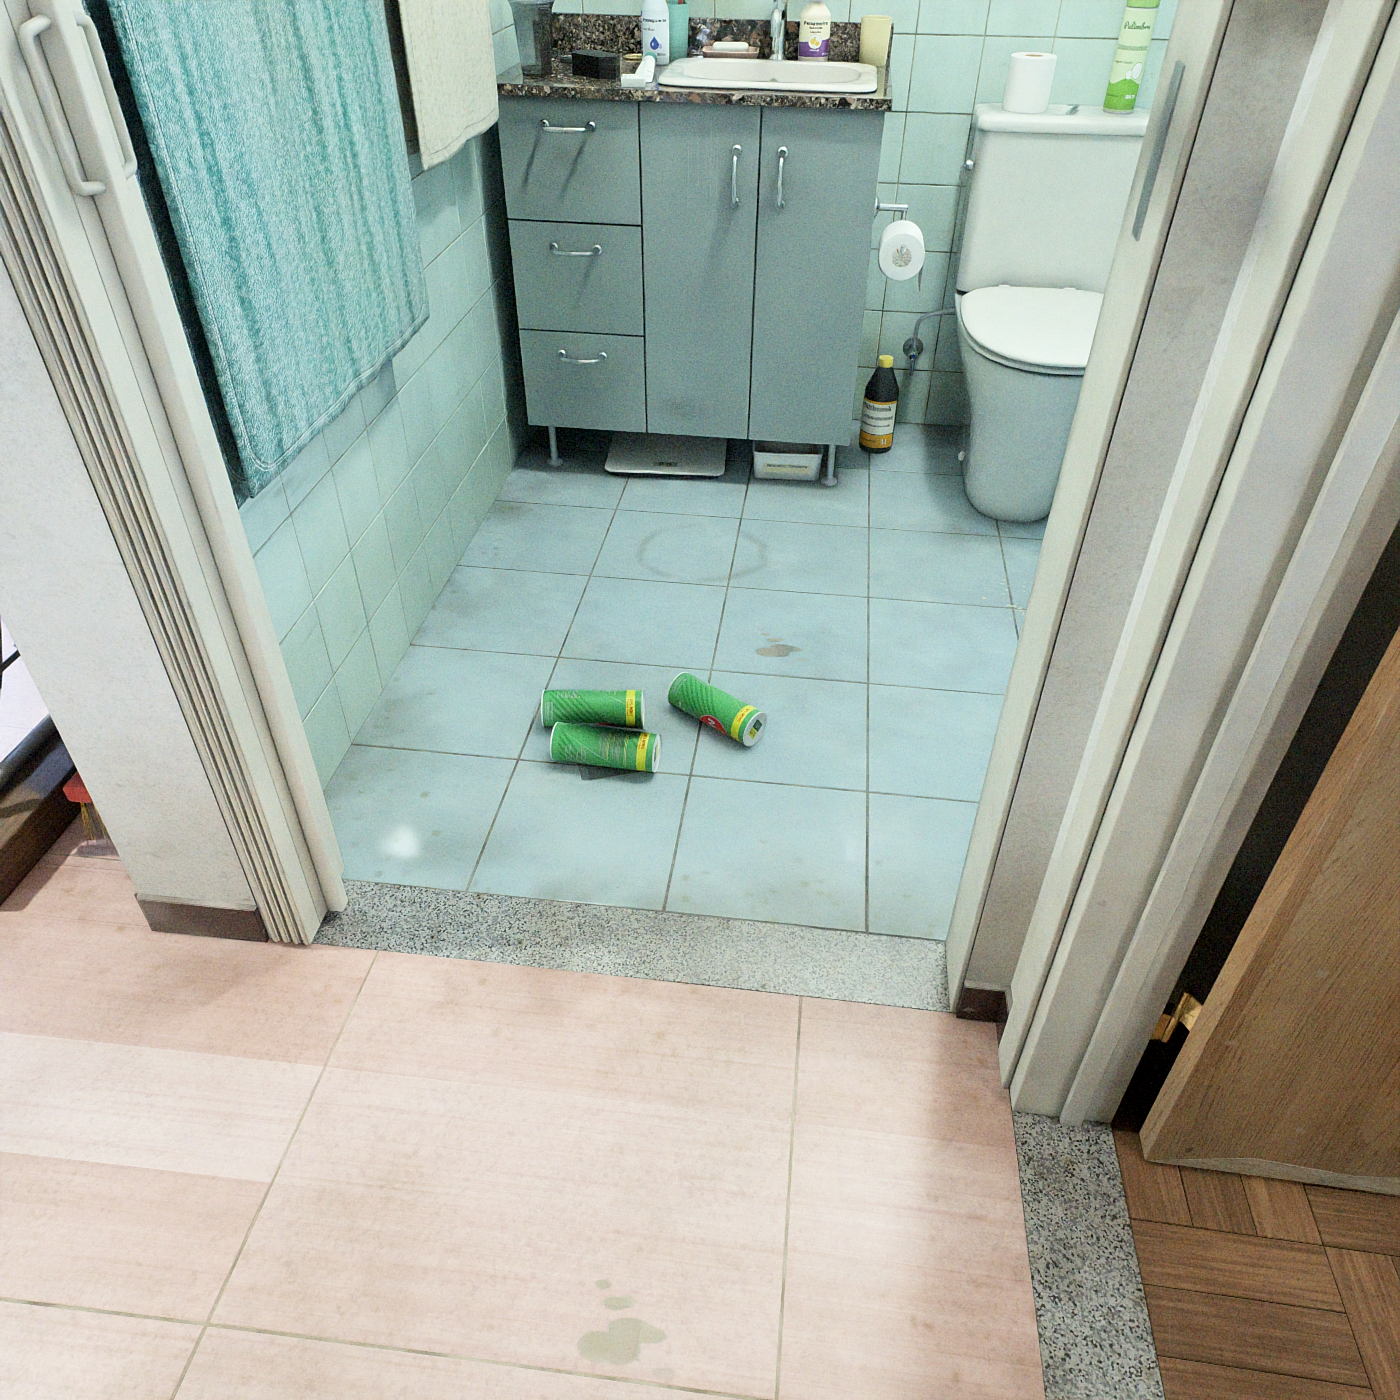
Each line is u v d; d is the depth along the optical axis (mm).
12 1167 1256
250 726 1279
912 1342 1120
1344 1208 1240
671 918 1553
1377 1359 1120
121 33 1011
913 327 2758
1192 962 1312
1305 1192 1255
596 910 1563
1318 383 733
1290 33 725
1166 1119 1214
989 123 2291
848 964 1494
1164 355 864
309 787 1396
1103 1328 1135
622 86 2094
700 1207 1225
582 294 2357
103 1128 1293
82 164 925
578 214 2254
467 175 2178
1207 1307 1154
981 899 1290
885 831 1699
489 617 2155
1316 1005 1061
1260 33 727
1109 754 1007
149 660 1207
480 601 2200
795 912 1566
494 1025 1409
